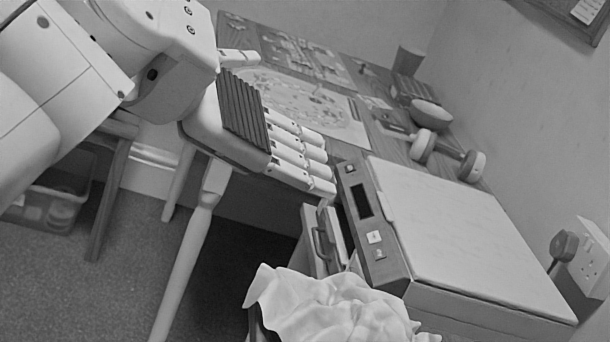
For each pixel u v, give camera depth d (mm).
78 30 472
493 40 2047
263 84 1809
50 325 1900
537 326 1165
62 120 456
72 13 506
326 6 2443
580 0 1650
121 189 2630
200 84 567
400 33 2501
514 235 1385
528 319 1158
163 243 2425
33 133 450
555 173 1575
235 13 2430
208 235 2572
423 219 1296
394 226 1242
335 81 2059
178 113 580
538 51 1793
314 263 1358
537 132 1691
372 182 1389
